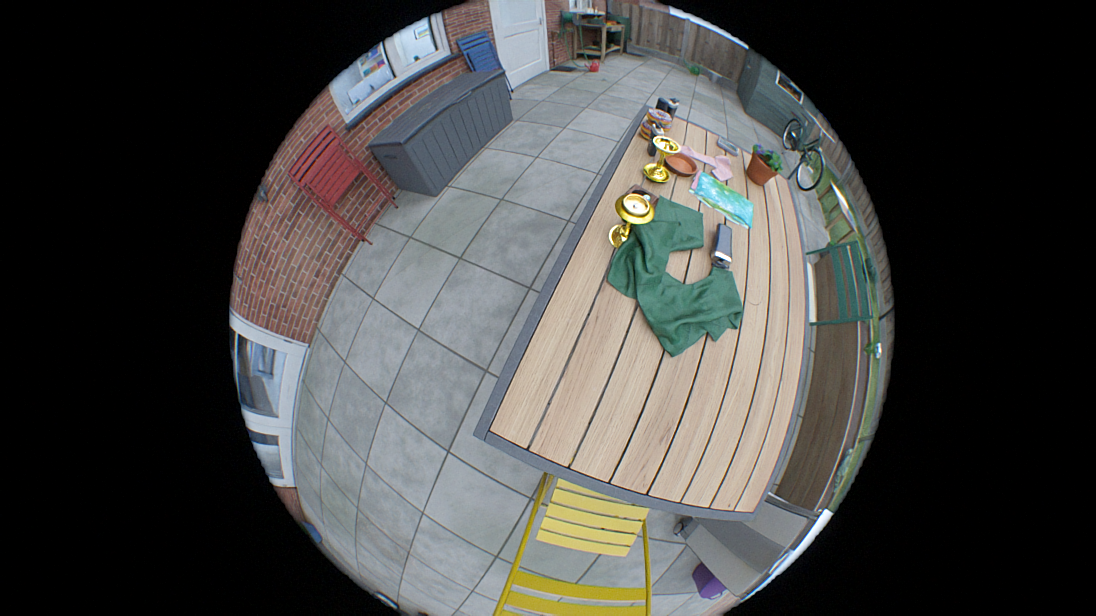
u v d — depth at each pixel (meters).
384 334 1.291
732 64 1.764
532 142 1.687
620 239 0.549
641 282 0.507
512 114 1.851
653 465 0.437
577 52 2.293
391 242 1.475
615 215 0.594
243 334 0.467
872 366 0.998
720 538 0.543
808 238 1.421
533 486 1.060
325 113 0.486
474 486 1.059
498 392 0.489
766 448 0.421
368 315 1.330
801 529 0.217
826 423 0.776
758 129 1.943
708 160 0.662
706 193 0.602
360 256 1.467
